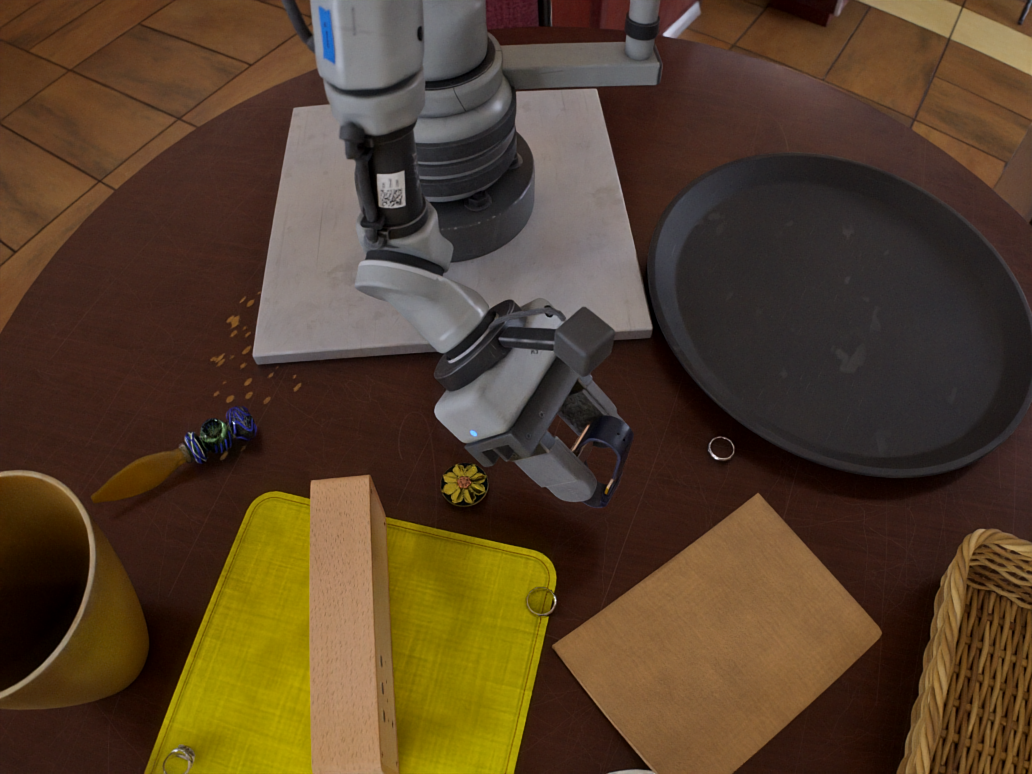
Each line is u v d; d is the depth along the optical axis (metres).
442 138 0.612
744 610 0.549
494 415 0.443
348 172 0.780
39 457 0.617
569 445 0.628
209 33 2.290
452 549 0.575
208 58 2.208
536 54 0.654
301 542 0.577
